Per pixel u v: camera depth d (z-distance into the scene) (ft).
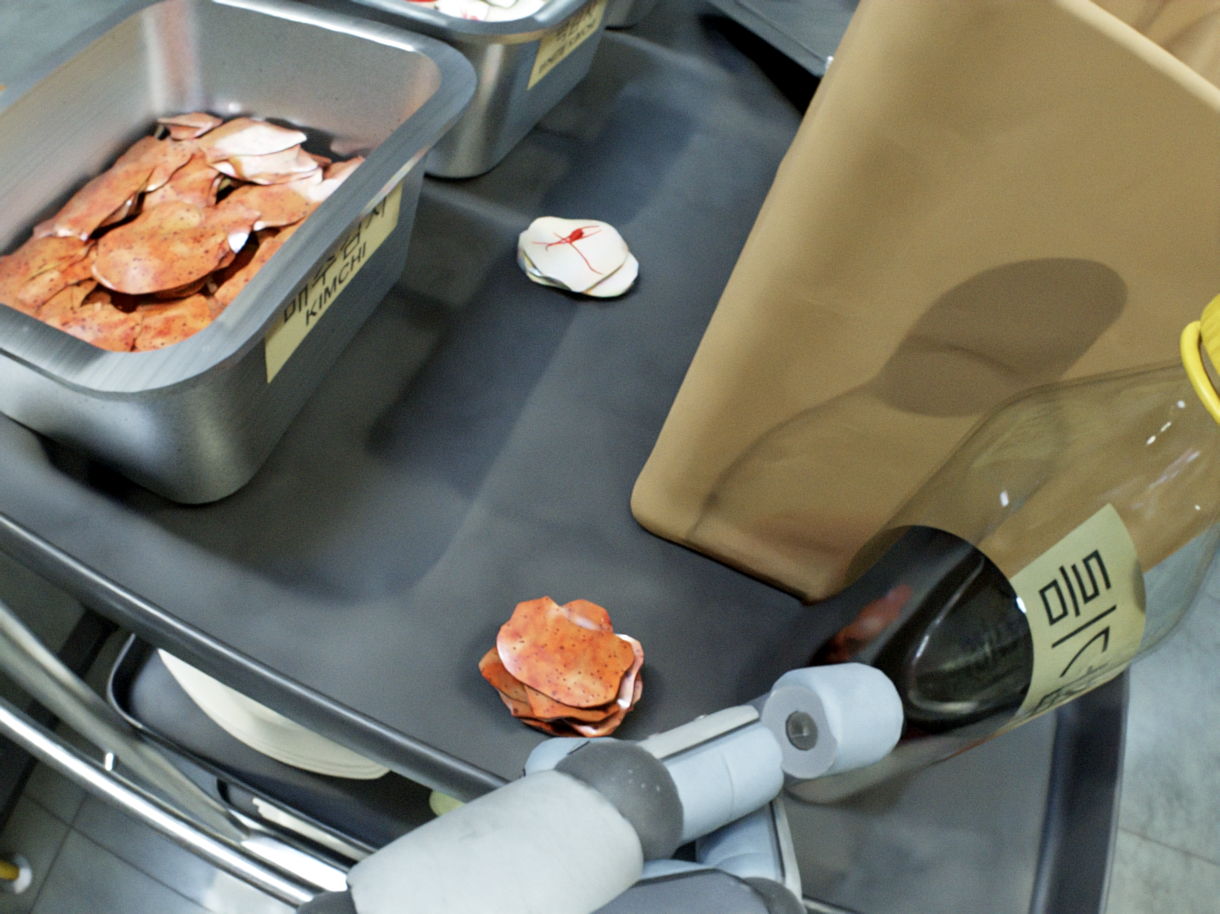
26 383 0.633
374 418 0.876
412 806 1.704
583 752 0.341
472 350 0.951
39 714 2.854
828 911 0.658
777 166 1.287
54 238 0.719
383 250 0.846
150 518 0.755
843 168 0.482
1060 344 0.530
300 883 0.717
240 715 1.472
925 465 0.675
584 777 0.326
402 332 0.939
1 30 4.978
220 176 0.821
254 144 0.841
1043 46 0.373
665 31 1.436
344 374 0.892
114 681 1.567
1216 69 0.805
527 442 0.911
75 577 0.636
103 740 1.377
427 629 0.784
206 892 2.899
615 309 1.037
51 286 0.688
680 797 0.337
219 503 0.784
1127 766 4.309
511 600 0.820
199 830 0.710
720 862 0.353
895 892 0.773
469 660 0.781
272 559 0.773
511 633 0.728
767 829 0.381
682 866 0.321
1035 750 0.891
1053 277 0.490
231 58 0.821
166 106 0.856
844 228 0.519
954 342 0.565
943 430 0.637
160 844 2.929
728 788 0.351
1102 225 0.446
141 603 0.628
